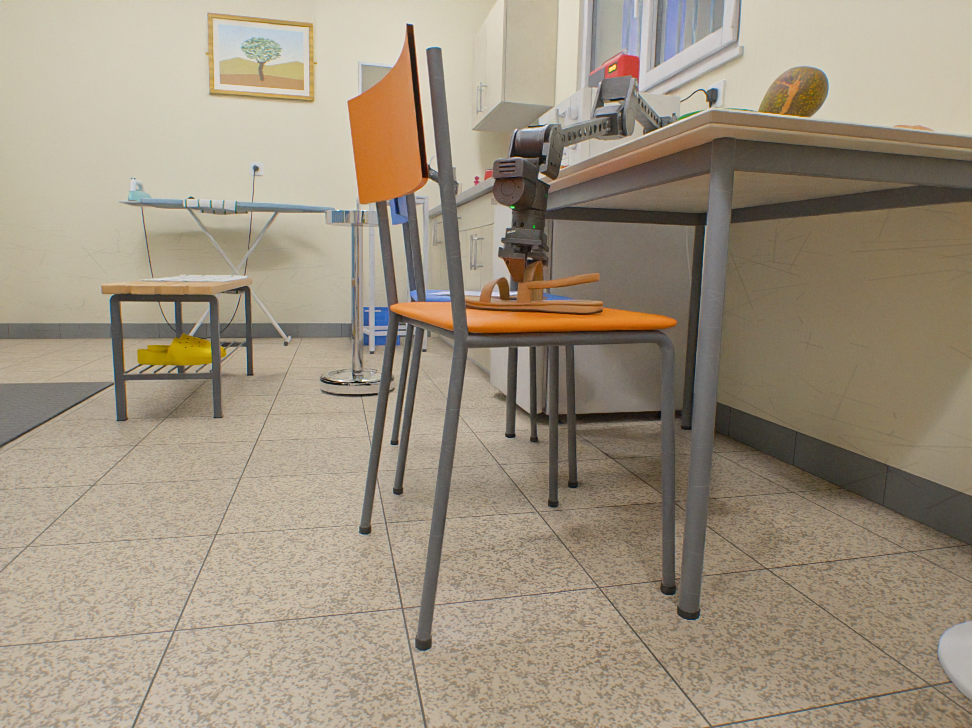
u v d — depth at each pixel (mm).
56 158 3849
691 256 2138
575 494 1469
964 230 1235
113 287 1886
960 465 1248
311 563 1100
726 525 1307
